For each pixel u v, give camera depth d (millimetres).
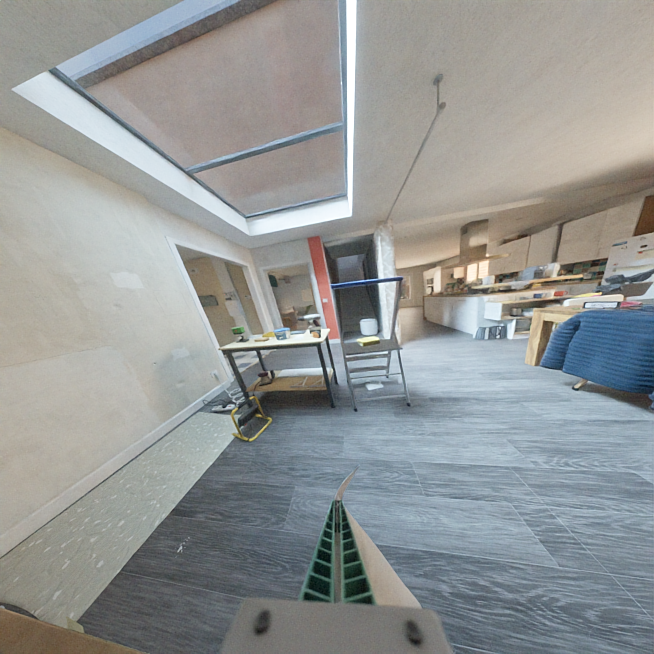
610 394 1094
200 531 649
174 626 456
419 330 3337
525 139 1226
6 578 584
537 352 1491
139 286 1219
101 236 1065
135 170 1102
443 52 717
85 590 537
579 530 540
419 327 3592
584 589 440
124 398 1051
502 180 1705
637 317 827
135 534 662
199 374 1562
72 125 825
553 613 413
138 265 1233
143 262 1266
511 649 379
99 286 1022
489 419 1011
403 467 795
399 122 993
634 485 633
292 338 1274
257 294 2831
